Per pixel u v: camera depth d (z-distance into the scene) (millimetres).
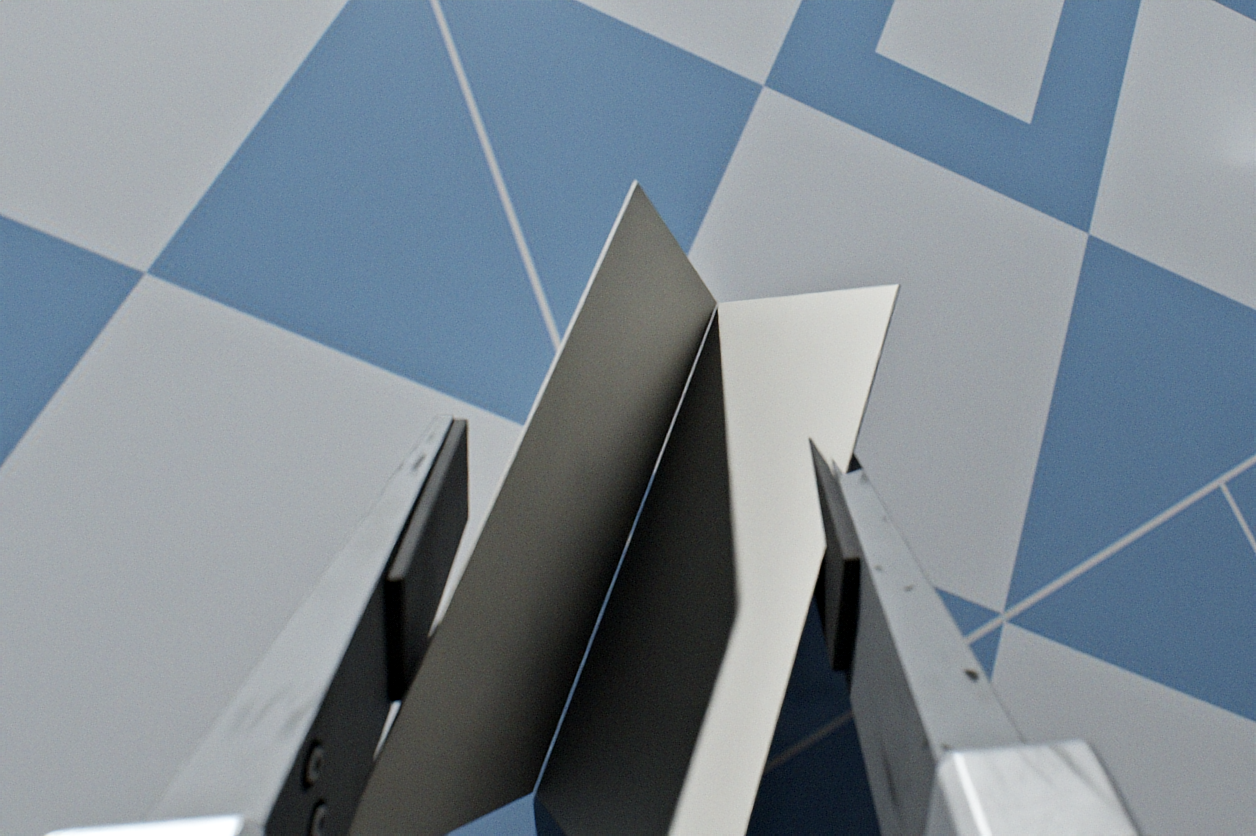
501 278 161
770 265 175
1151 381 188
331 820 77
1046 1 219
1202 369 192
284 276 152
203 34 163
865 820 144
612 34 185
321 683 75
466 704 107
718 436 144
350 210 159
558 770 132
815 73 194
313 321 150
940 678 81
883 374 173
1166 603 171
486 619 107
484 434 151
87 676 126
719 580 124
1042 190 199
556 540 122
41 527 131
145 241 148
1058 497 173
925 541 163
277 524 138
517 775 127
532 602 119
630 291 127
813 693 149
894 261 183
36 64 154
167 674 128
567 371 113
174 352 143
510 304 160
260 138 159
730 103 186
